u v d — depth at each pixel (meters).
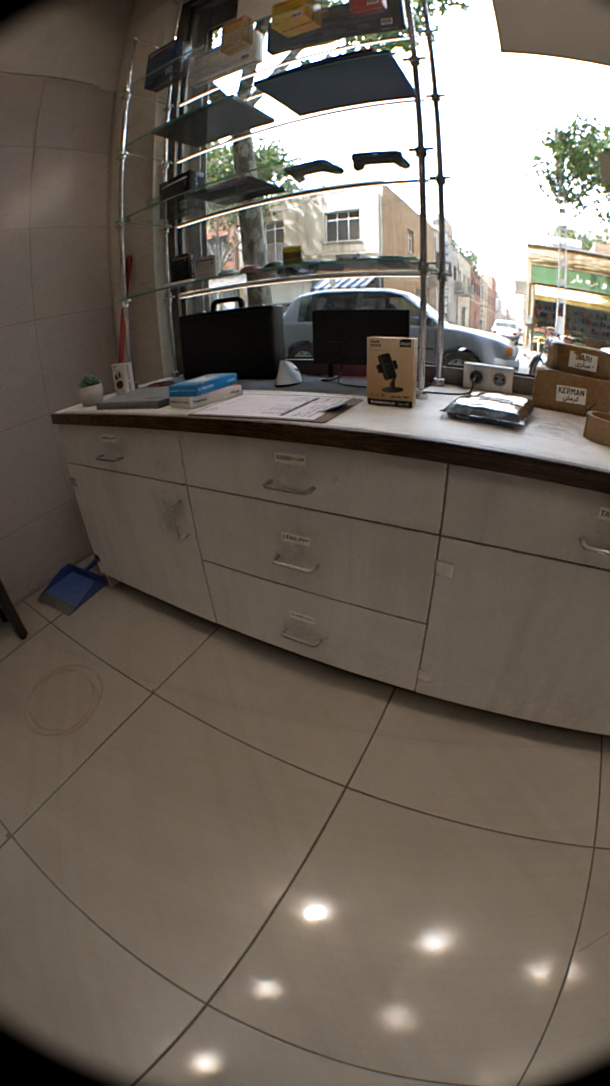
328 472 0.769
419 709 0.991
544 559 0.654
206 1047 0.232
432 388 1.069
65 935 0.384
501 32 0.467
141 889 0.535
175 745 0.882
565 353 0.811
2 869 0.466
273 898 0.559
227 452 0.854
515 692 0.814
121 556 1.270
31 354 1.176
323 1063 0.224
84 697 0.982
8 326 1.045
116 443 1.016
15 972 0.244
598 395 0.808
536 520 0.633
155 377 1.528
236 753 0.875
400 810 0.740
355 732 0.935
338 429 0.695
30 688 0.977
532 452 0.590
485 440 0.639
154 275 1.298
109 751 0.838
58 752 0.804
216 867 0.610
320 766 0.849
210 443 0.864
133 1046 0.190
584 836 0.604
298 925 0.507
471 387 1.000
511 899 0.515
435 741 0.899
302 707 1.007
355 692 1.050
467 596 0.758
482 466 0.614
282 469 0.812
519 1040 0.214
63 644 1.164
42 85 0.583
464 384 1.085
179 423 0.849
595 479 0.538
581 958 0.348
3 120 0.566
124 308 1.177
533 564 0.668
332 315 1.094
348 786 0.802
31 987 0.229
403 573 0.801
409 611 0.838
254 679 1.092
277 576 0.962
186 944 0.443
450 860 0.620
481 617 0.766
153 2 0.526
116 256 1.322
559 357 0.822
